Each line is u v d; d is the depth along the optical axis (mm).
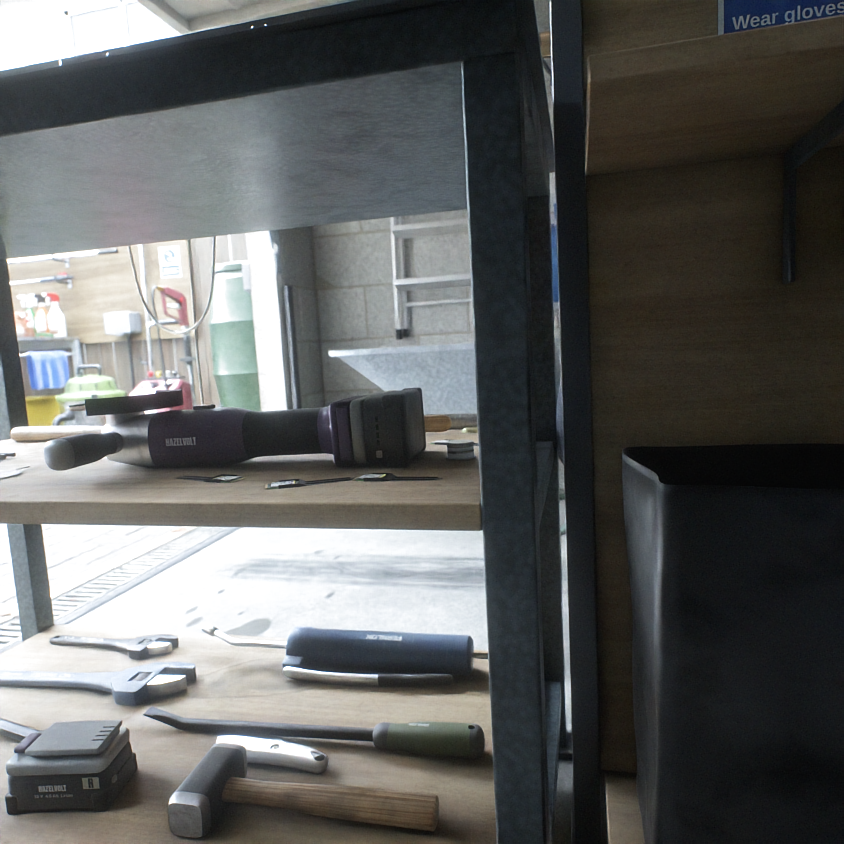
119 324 3650
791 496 437
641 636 608
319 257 2771
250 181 710
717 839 480
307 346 2693
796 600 444
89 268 3764
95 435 664
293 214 888
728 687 463
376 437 631
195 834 634
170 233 971
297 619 1492
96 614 1589
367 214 914
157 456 705
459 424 898
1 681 965
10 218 819
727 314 628
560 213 648
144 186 706
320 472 634
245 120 527
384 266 2707
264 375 2572
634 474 562
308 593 1651
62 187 692
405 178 733
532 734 488
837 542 431
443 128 573
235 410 703
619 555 684
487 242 449
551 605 923
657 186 629
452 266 2637
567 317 659
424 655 913
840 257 599
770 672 453
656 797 492
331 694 893
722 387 638
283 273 2497
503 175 440
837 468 596
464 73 438
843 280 601
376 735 757
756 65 397
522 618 478
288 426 681
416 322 2703
